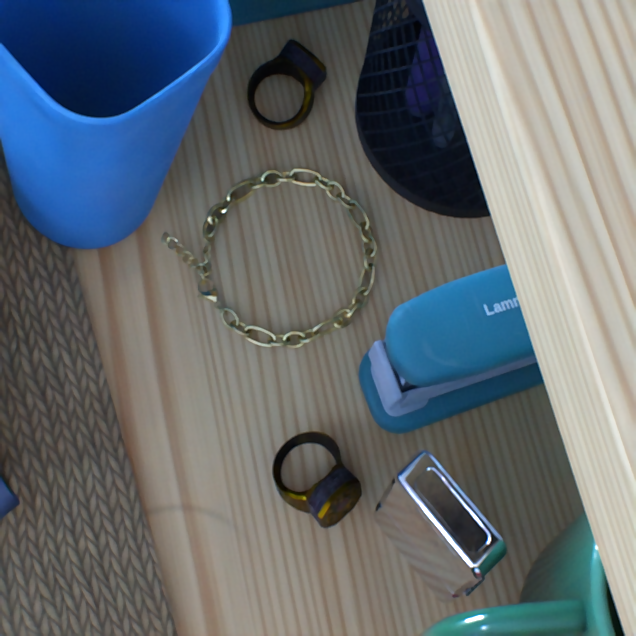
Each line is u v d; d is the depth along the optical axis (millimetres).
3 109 350
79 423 390
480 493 397
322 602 382
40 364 396
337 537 389
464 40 144
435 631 311
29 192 382
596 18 139
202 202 424
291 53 427
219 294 413
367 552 388
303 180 430
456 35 147
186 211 423
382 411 395
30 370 395
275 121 437
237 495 391
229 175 429
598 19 139
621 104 136
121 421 396
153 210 422
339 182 431
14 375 394
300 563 385
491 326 360
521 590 382
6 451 385
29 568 374
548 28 138
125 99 411
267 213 425
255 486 392
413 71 417
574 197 131
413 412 396
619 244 130
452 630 305
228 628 377
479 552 333
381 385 384
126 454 388
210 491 391
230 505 390
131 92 406
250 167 430
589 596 296
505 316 362
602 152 134
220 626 377
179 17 362
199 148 431
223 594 380
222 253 419
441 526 335
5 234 410
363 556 387
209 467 393
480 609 304
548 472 401
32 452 386
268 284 416
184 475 392
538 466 401
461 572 341
